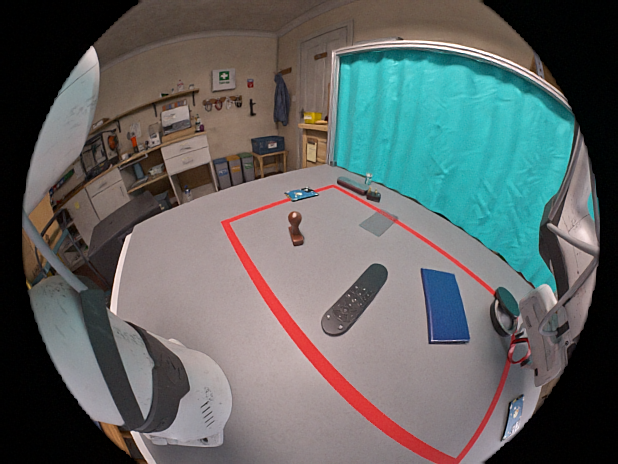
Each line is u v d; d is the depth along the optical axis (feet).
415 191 1.944
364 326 0.788
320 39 3.355
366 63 1.493
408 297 0.911
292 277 1.037
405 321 0.789
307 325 0.797
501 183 0.956
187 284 0.924
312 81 4.725
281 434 0.358
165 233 1.315
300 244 1.261
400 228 1.466
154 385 0.181
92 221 2.817
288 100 6.044
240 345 0.684
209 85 4.630
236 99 5.628
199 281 0.956
